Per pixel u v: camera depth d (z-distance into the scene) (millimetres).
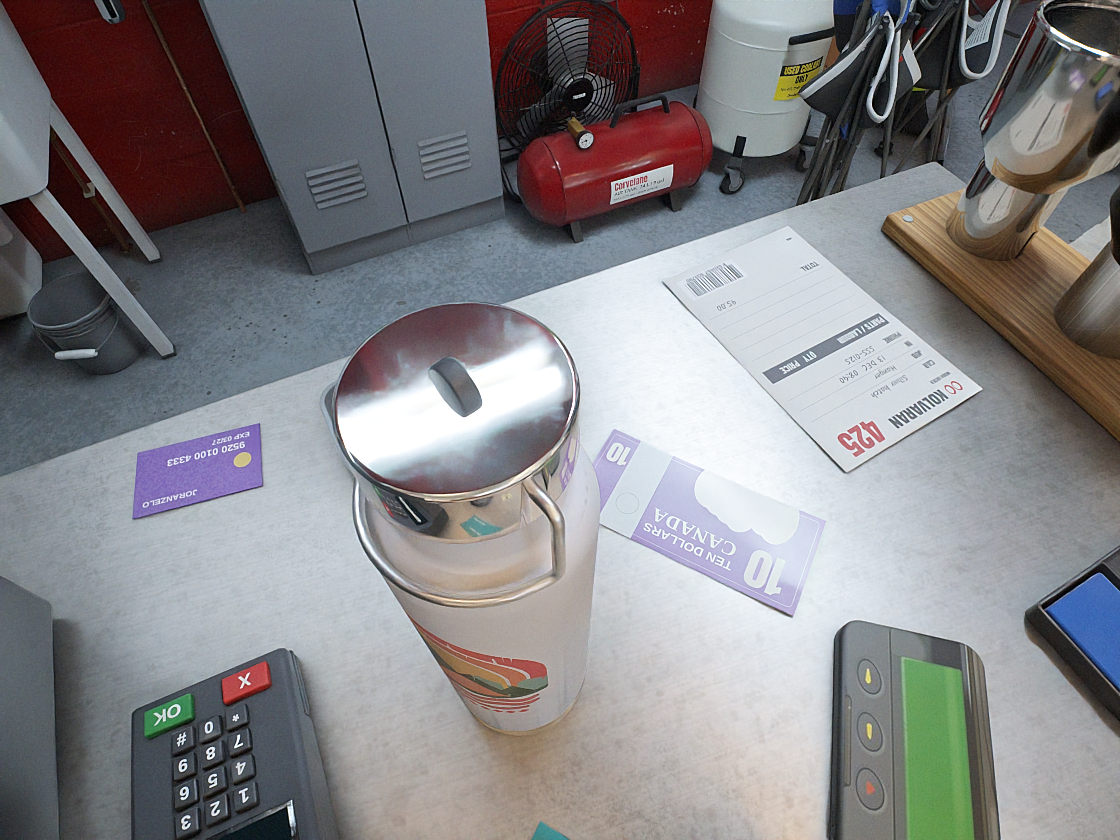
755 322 517
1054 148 435
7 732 301
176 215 1976
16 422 1568
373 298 1801
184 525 419
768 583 392
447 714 352
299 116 1487
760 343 504
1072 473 435
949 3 1568
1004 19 1598
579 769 336
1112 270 438
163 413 1580
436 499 136
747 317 520
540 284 1826
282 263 1888
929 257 543
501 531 153
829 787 330
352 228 1773
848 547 406
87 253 1390
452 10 1457
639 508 423
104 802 327
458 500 137
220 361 1674
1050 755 336
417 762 339
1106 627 361
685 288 538
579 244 1922
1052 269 526
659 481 434
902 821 311
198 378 1643
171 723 321
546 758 340
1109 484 430
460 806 327
